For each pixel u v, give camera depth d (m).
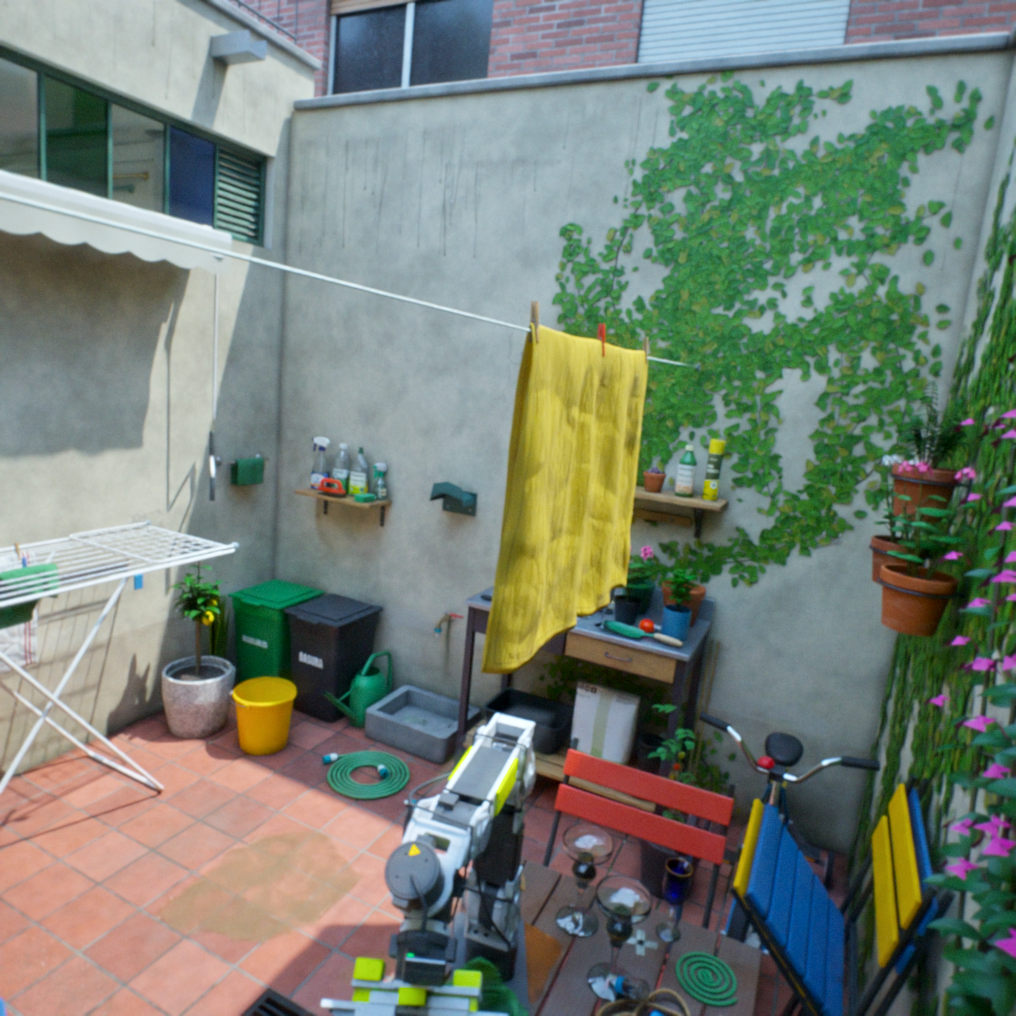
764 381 2.632
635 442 2.007
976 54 2.219
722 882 2.508
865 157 2.391
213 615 3.391
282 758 3.024
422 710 3.489
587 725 2.836
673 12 5.219
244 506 3.588
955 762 1.320
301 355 3.588
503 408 3.126
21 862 2.267
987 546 1.398
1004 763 0.860
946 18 4.447
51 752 2.848
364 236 3.328
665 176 2.689
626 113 2.726
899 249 2.387
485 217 3.044
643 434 2.859
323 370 3.538
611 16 5.363
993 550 1.011
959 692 1.431
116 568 2.983
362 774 2.966
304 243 3.488
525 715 3.159
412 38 6.242
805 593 2.670
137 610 3.113
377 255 3.310
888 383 2.456
